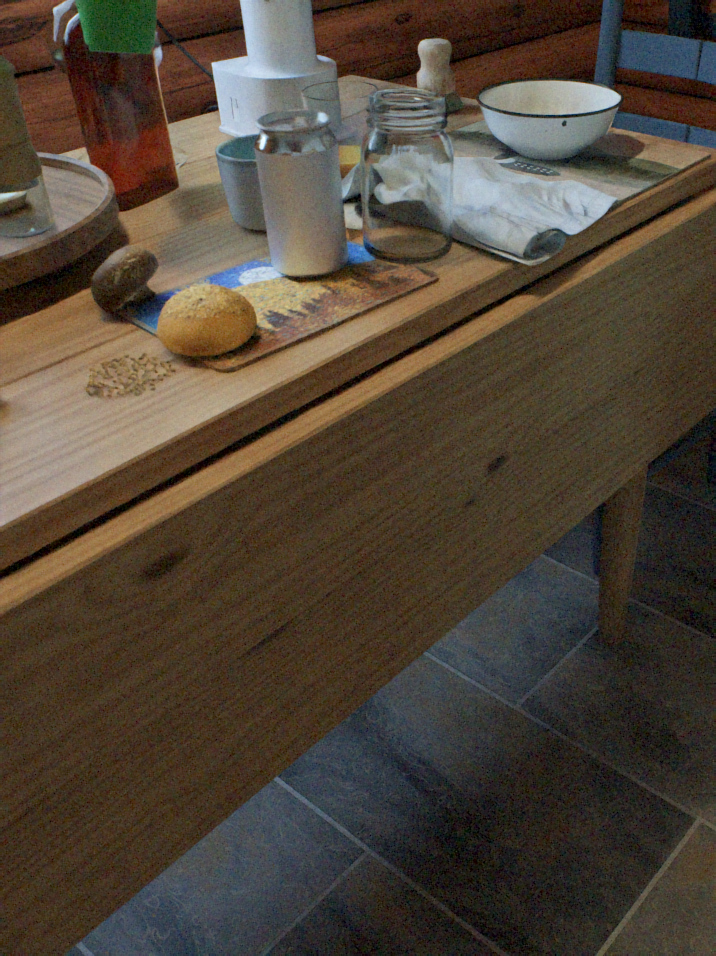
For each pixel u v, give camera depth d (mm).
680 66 1579
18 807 602
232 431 664
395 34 1935
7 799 592
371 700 1430
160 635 642
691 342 1138
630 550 1392
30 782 602
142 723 660
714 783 1304
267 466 662
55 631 574
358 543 776
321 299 786
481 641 1526
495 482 907
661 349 1081
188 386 681
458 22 2057
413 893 1179
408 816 1268
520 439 913
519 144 1037
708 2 2289
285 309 772
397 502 796
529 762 1336
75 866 661
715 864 1206
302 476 693
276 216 784
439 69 1213
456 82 2130
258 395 672
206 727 714
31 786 603
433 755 1347
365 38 1881
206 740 720
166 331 699
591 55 2476
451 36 2057
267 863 1214
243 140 924
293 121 778
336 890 1183
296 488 693
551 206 948
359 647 832
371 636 841
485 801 1285
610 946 1122
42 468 601
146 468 618
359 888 1185
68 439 627
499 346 827
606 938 1130
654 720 1393
